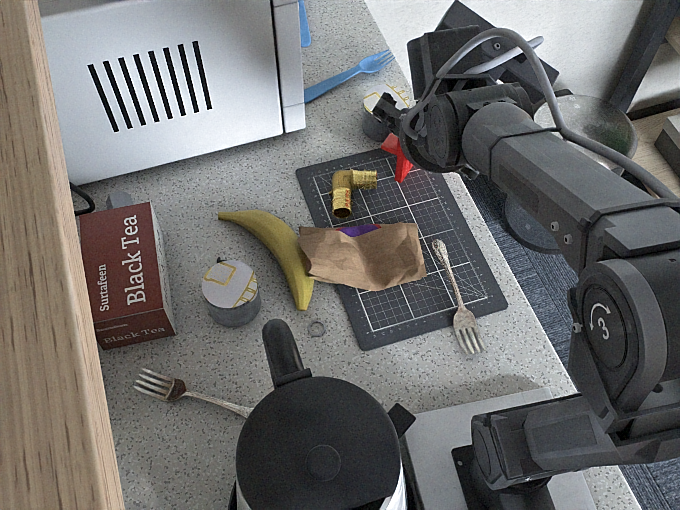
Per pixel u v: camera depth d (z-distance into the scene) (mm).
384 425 507
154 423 732
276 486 482
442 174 907
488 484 584
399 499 529
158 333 773
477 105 532
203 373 762
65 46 709
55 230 247
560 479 690
